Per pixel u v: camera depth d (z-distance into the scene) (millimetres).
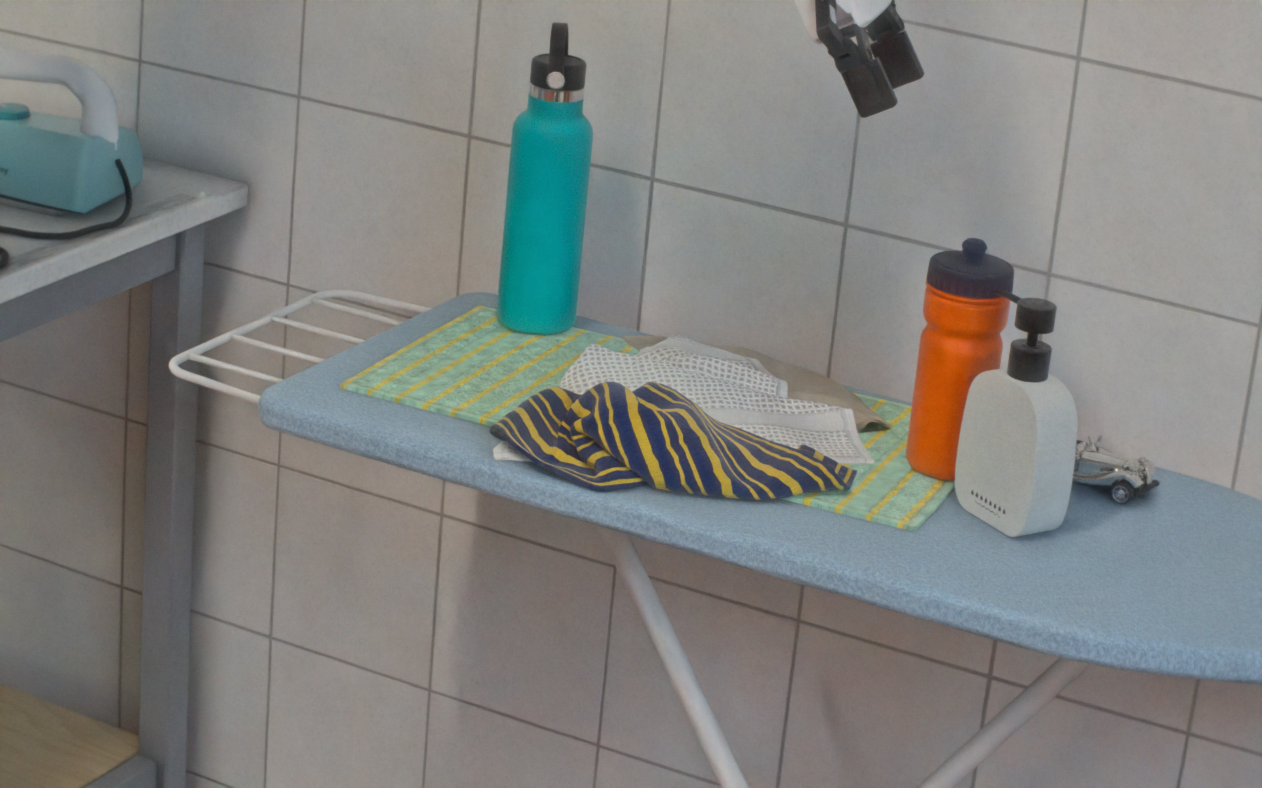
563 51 2641
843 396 2641
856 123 2704
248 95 3014
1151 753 2734
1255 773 2688
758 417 2541
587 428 2422
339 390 2568
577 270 2724
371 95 2943
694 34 2757
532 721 3059
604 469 2413
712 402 2546
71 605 3320
